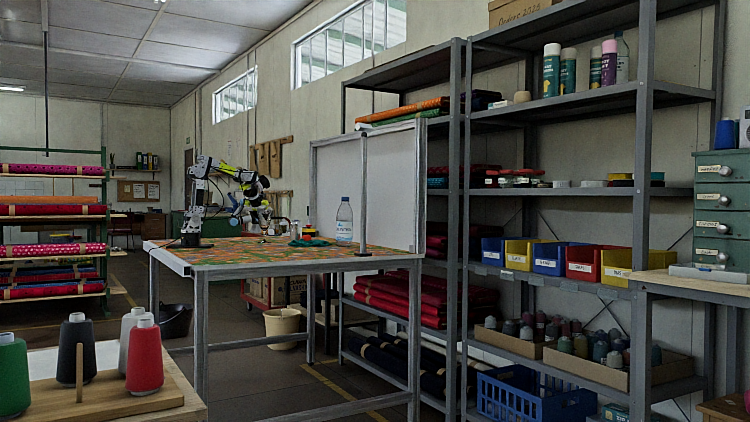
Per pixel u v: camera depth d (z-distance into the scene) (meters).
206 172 2.719
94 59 7.579
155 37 6.469
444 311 2.784
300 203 5.551
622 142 2.406
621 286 1.957
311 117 5.297
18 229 9.822
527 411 2.475
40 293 4.799
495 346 2.468
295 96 5.642
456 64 2.583
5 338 0.773
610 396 1.935
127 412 0.820
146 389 0.852
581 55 2.589
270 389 3.180
